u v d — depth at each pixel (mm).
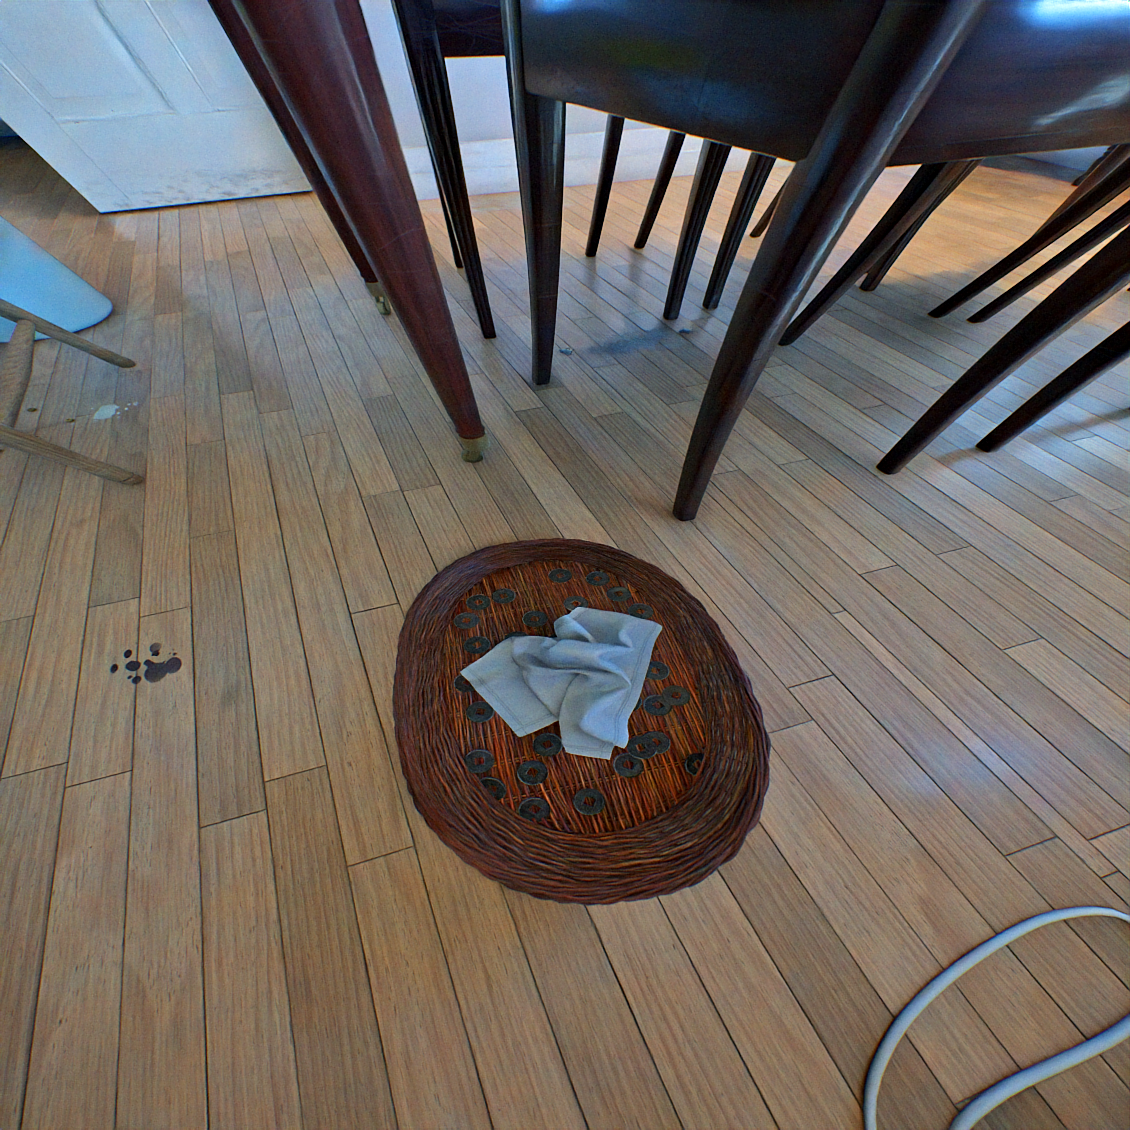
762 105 181
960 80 152
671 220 1073
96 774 346
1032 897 296
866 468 546
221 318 792
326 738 361
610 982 273
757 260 226
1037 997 268
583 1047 257
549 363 596
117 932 289
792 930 287
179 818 327
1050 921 285
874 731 360
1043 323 339
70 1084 250
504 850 282
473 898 298
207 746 358
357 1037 260
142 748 357
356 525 497
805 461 555
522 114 300
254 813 329
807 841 316
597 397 640
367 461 561
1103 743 354
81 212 1142
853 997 268
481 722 361
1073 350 706
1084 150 1280
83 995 271
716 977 274
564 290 850
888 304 805
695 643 380
